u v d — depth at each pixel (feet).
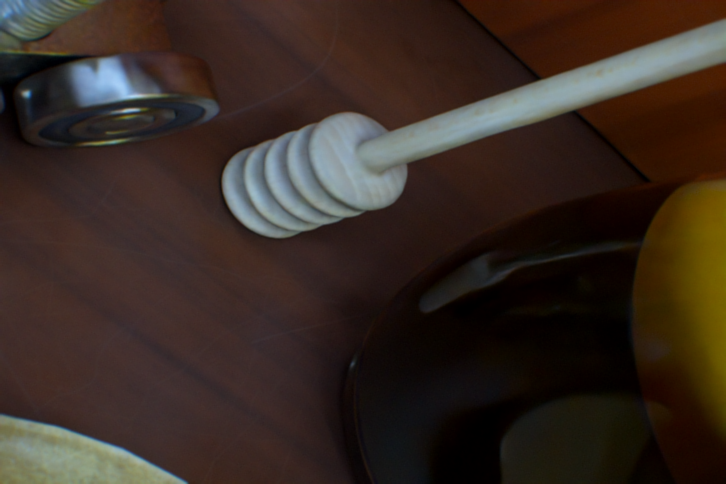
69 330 0.691
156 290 0.736
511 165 0.979
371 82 0.906
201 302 0.754
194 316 0.748
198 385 0.735
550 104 0.658
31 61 0.648
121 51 0.672
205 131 0.795
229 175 0.785
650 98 1.006
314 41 0.882
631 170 1.082
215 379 0.743
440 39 0.971
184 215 0.765
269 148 0.767
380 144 0.730
